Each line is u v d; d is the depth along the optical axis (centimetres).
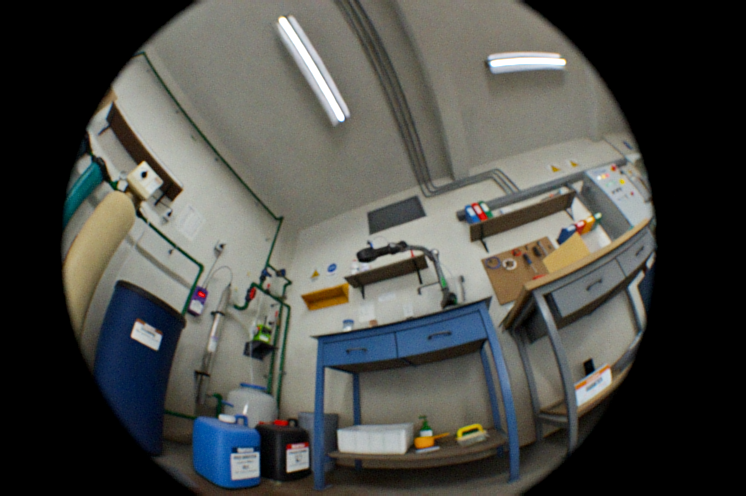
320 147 205.7
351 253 222.6
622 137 113.6
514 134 184.5
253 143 194.6
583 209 124.1
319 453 68.8
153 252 101.5
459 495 35.1
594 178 106.0
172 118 123.8
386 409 115.2
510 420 49.5
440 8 93.5
